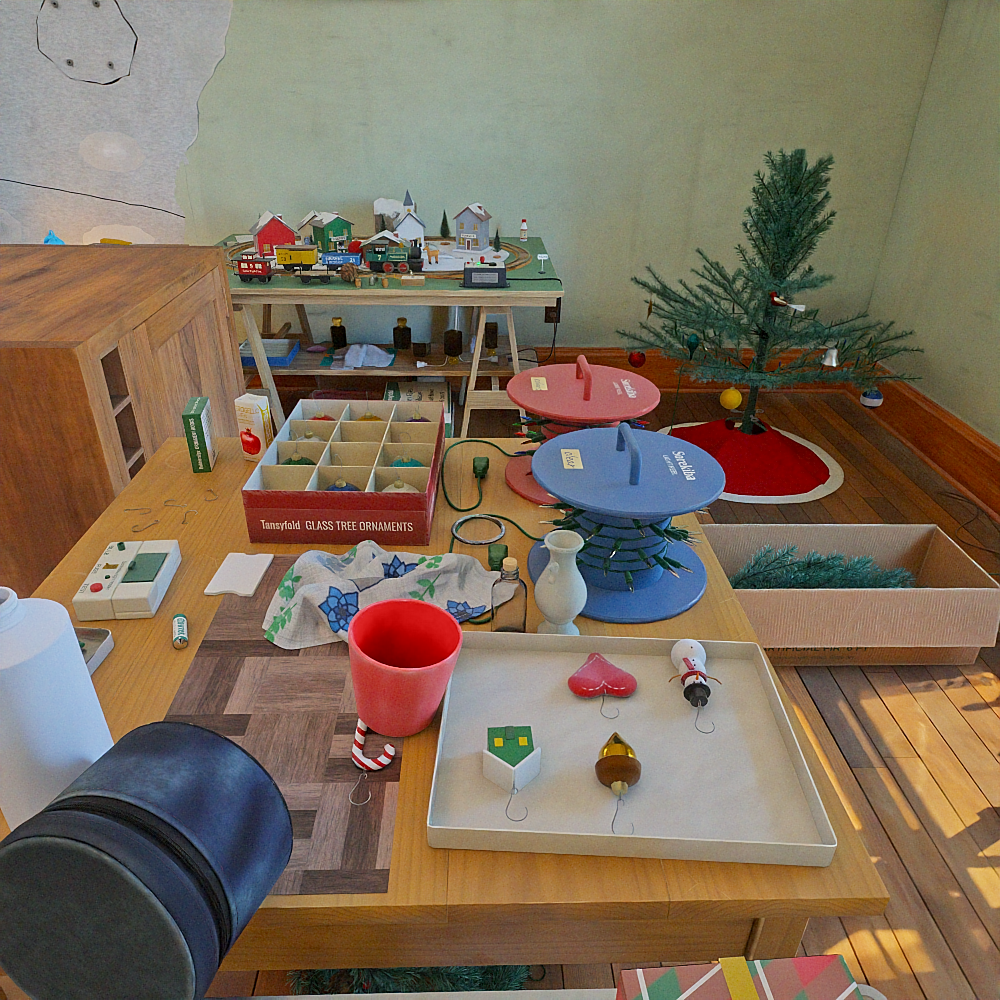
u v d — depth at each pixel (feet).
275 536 3.290
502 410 10.908
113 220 10.299
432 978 3.649
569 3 9.229
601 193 10.304
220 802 1.577
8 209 10.196
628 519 2.833
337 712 2.429
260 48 9.369
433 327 11.148
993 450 8.428
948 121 9.308
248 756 1.700
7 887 1.452
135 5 9.118
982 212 8.683
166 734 1.678
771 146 10.077
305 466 3.418
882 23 9.427
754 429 9.970
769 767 2.251
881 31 9.469
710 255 10.751
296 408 4.018
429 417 4.143
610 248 10.664
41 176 10.008
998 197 8.420
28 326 4.429
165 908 1.379
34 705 1.632
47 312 4.698
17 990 3.897
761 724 2.402
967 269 8.943
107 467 4.451
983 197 8.667
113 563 2.973
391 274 8.176
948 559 6.525
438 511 3.583
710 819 2.087
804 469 8.950
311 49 9.389
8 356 4.099
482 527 3.460
